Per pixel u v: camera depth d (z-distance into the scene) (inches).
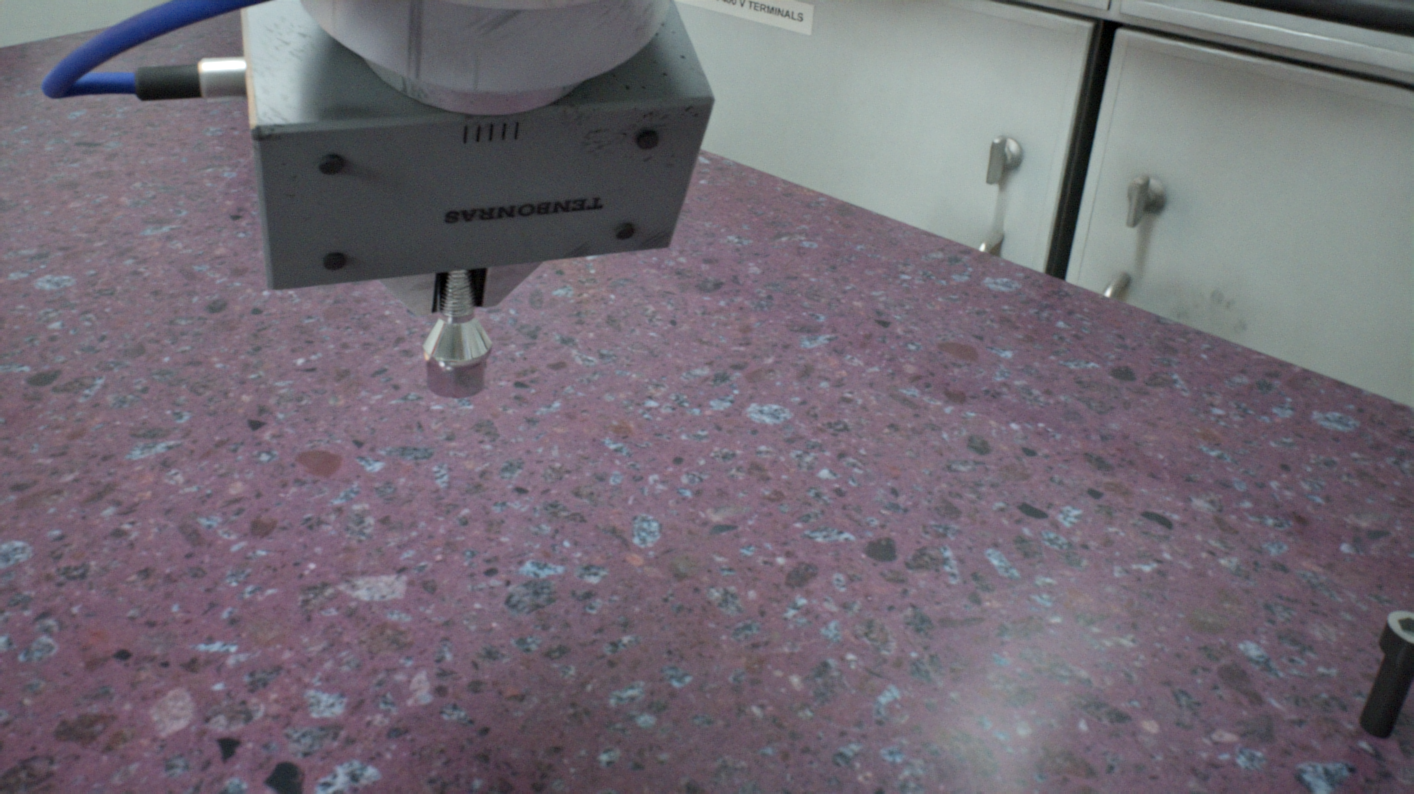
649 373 26.74
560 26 9.81
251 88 10.96
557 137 11.82
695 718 18.07
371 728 17.66
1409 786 17.47
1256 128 33.68
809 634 19.73
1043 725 18.22
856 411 25.71
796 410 25.65
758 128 45.26
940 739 17.90
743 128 45.73
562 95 11.58
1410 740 18.24
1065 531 22.37
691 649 19.33
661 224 13.47
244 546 21.10
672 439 24.51
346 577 20.50
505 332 28.10
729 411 25.51
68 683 18.19
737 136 46.05
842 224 34.31
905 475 23.73
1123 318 29.92
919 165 41.18
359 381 25.99
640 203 13.05
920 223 41.87
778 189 36.41
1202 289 36.08
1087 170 39.64
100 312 28.19
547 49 9.96
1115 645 19.78
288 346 27.16
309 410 24.93
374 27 9.83
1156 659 19.54
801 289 30.63
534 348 27.51
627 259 31.77
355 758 17.18
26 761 16.91
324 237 11.99
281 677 18.47
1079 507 23.04
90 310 28.26
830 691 18.65
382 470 23.21
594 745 17.55
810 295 30.36
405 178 11.65
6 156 36.33
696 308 29.51
